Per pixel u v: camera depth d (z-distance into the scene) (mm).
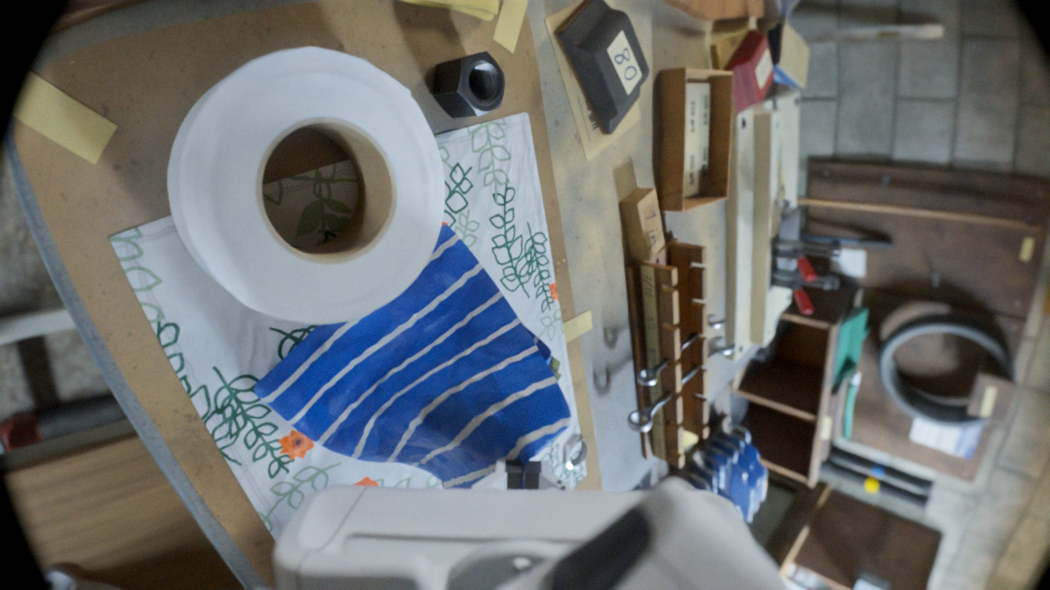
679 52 581
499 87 363
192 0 244
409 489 227
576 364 565
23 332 714
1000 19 1231
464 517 207
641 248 577
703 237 720
